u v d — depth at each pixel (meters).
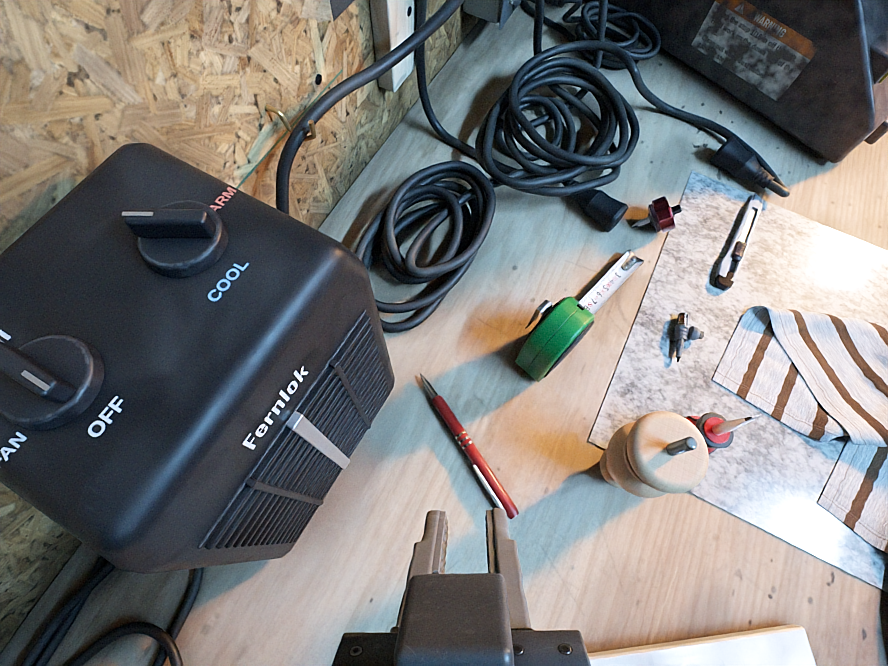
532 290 0.448
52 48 0.184
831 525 0.375
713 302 0.450
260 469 0.208
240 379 0.168
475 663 0.119
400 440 0.389
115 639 0.321
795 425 0.404
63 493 0.149
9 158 0.188
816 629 0.347
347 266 0.196
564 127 0.531
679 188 0.504
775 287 0.459
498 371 0.415
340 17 0.352
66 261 0.180
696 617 0.347
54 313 0.172
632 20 0.555
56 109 0.196
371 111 0.458
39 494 0.150
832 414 0.404
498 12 0.518
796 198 0.506
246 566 0.349
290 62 0.310
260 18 0.271
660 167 0.514
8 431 0.155
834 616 0.351
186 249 0.177
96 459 0.153
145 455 0.154
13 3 0.166
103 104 0.212
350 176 0.479
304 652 0.329
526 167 0.472
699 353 0.429
